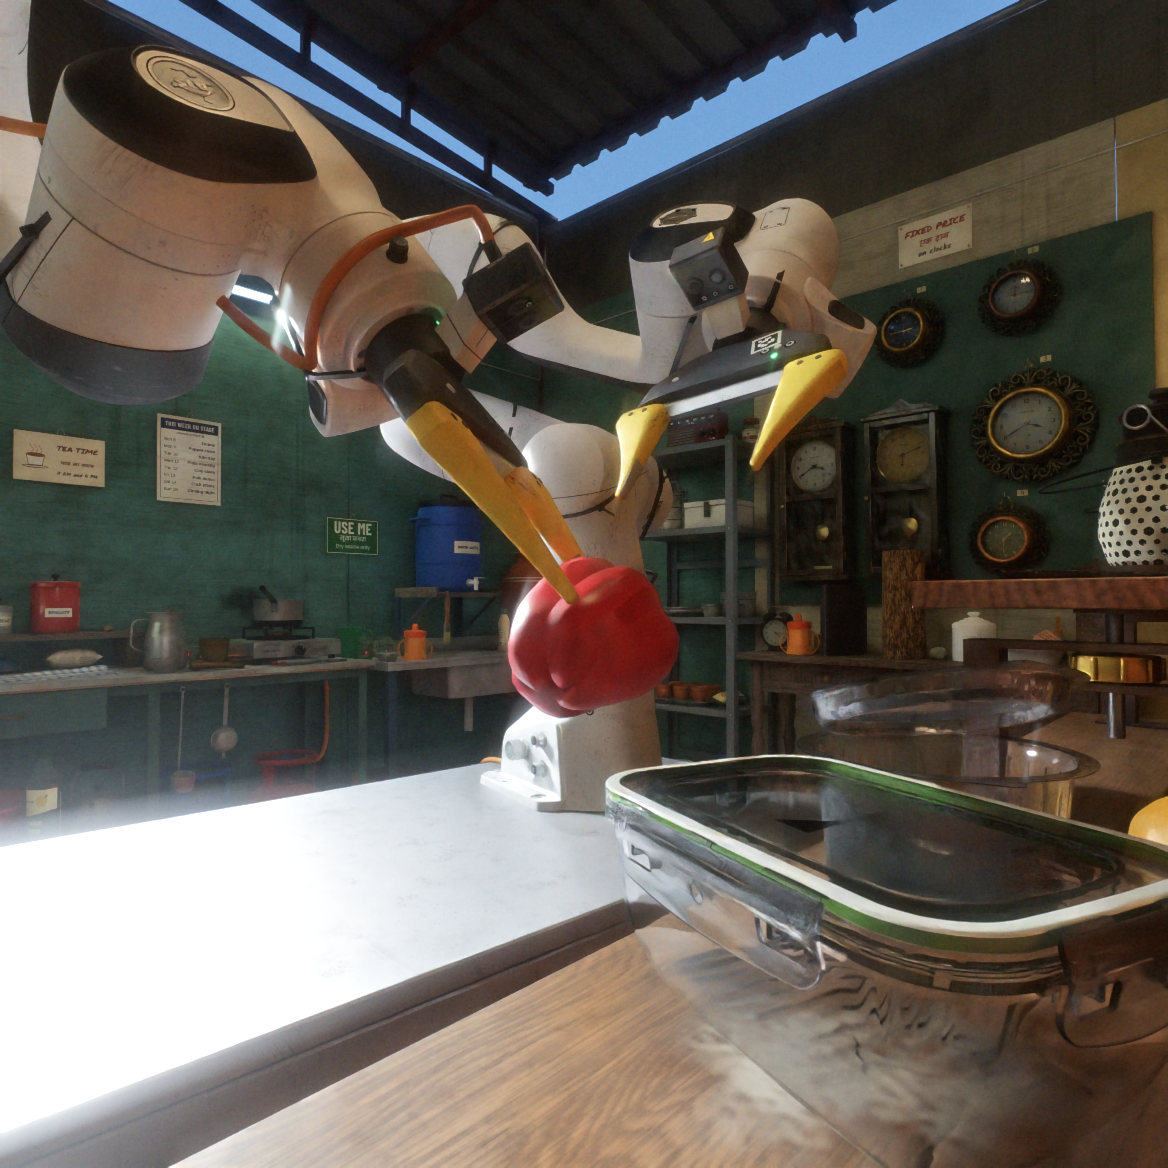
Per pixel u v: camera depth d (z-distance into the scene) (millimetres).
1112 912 198
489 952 457
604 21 3050
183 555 2656
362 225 407
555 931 492
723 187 3221
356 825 711
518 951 471
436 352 408
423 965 437
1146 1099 249
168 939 471
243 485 2812
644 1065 267
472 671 2959
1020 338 2412
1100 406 2264
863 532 2747
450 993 442
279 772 2591
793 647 2596
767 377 524
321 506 3036
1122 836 260
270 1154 225
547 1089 254
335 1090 254
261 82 444
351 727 3116
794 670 2600
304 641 2529
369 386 463
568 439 716
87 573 2443
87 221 354
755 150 3116
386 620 3245
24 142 444
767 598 3007
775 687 2642
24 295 388
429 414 336
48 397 2374
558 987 321
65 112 335
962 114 2579
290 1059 379
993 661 538
